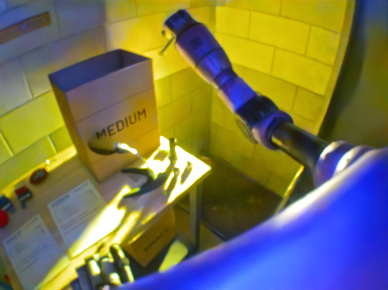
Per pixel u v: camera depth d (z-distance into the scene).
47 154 0.971
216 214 1.548
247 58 1.459
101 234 0.697
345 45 0.948
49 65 0.795
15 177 0.862
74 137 0.801
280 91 1.416
